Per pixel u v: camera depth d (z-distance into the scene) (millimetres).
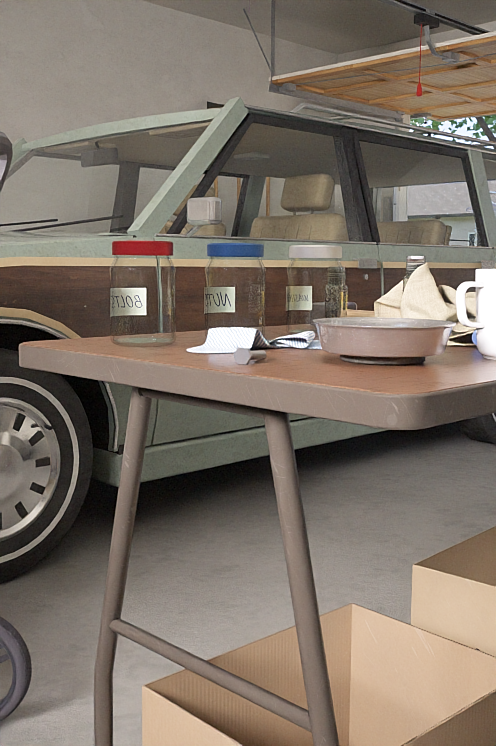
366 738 1369
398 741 1321
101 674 1106
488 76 5673
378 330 850
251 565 2439
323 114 7204
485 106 6734
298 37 6725
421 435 4335
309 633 840
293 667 1288
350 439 4220
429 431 4442
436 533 2745
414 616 1558
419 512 2978
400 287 1241
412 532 2753
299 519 848
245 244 1120
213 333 1051
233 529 2769
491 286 926
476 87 5922
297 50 6916
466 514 2958
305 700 1314
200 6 5939
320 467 3630
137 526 2792
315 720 840
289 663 1281
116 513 1051
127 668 1811
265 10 6020
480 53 5064
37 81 5326
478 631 1473
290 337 1048
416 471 3573
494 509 3022
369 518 2902
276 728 1275
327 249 1204
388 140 3488
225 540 2658
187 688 1147
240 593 2230
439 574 1515
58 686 1732
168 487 3284
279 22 6314
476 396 748
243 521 2856
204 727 1007
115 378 947
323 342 904
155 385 898
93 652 1885
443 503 3093
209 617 2077
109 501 3084
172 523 2828
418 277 1188
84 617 2071
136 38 5814
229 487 3291
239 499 3124
